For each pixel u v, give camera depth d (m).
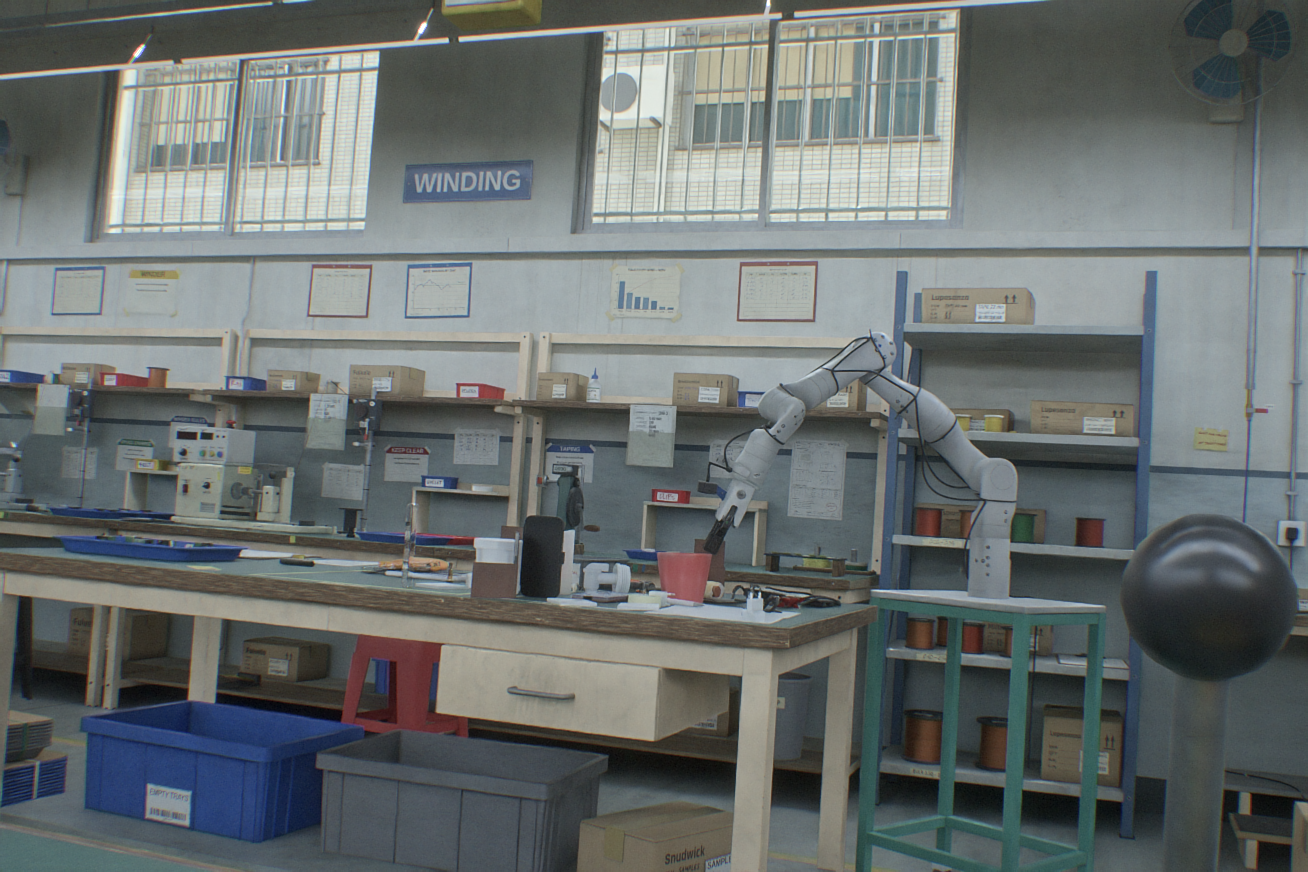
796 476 4.904
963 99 4.858
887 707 4.717
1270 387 4.367
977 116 4.785
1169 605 0.219
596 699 2.204
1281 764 4.258
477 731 5.140
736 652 2.139
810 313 4.936
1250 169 4.446
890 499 4.318
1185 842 0.236
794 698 4.284
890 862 3.526
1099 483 4.531
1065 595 4.539
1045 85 4.709
